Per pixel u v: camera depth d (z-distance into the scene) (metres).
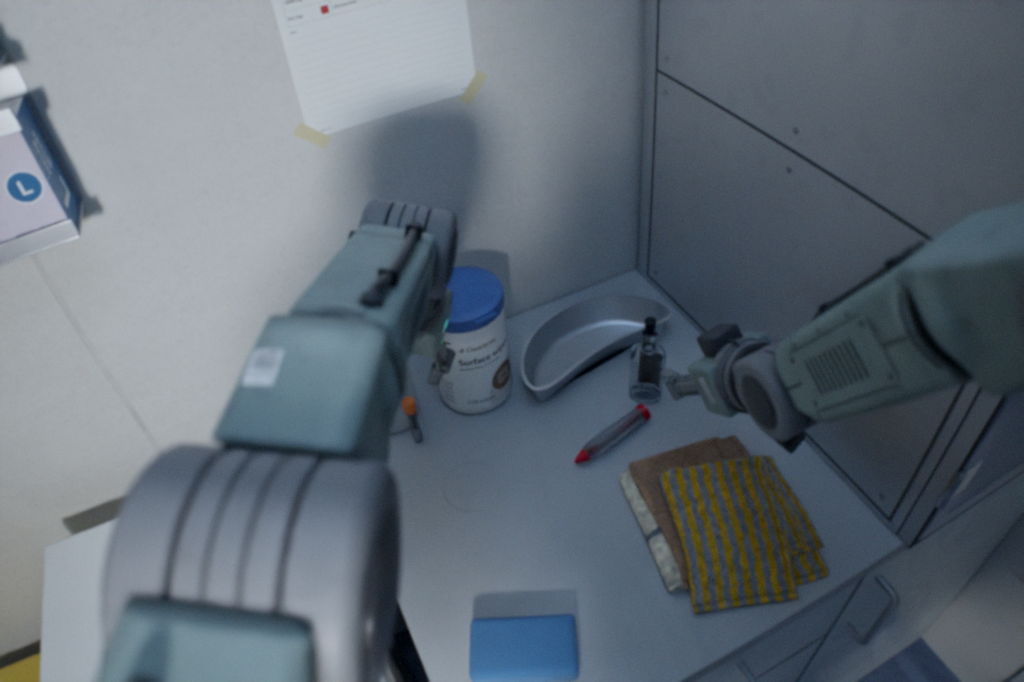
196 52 0.668
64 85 0.631
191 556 0.222
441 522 0.825
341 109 0.771
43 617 0.781
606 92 0.907
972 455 0.613
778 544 0.727
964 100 0.492
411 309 0.404
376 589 0.237
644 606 0.721
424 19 0.747
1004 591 1.130
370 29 0.729
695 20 0.758
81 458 0.898
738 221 0.826
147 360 0.856
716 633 0.689
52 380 0.812
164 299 0.817
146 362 0.857
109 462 0.923
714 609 0.700
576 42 0.843
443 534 0.812
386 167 0.841
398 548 0.278
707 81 0.782
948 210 0.541
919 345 0.323
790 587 0.706
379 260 0.427
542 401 0.948
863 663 1.211
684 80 0.822
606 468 0.857
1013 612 1.125
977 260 0.270
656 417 0.906
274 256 0.848
